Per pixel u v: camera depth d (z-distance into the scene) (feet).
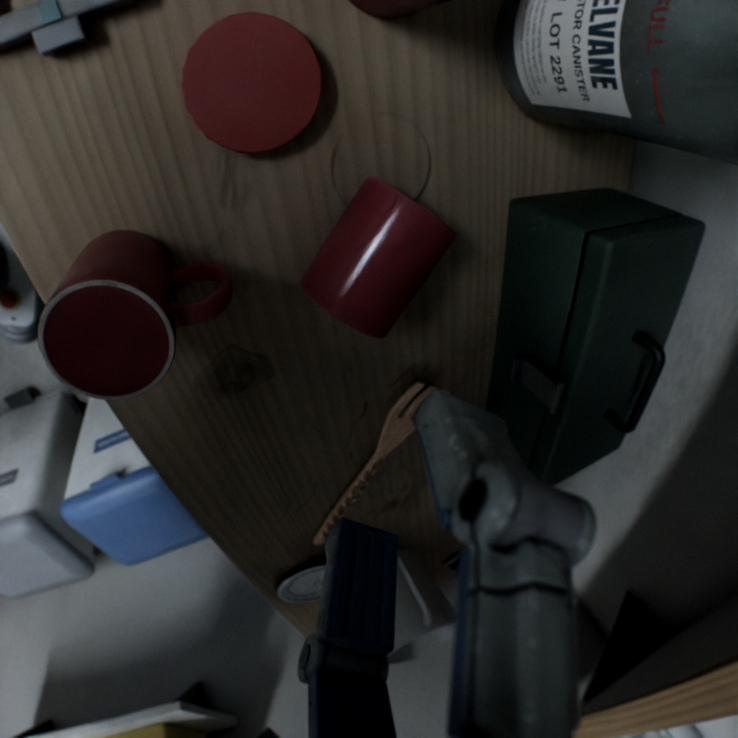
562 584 0.186
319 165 0.950
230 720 2.213
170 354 0.740
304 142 0.903
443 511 0.247
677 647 1.305
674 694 0.790
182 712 1.776
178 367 1.106
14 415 3.565
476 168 1.112
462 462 0.257
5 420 3.512
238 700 2.441
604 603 2.408
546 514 0.203
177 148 0.799
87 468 2.863
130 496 2.700
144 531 2.939
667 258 1.030
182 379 1.132
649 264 1.007
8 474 2.867
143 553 3.081
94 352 0.678
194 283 0.994
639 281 1.030
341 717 0.267
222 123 0.761
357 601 0.362
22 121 0.625
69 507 2.571
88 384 0.704
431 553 2.482
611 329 1.099
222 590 3.169
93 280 0.606
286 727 2.281
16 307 2.118
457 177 1.108
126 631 2.873
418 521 2.147
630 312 1.095
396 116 0.945
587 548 0.208
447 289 1.327
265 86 0.750
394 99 0.917
